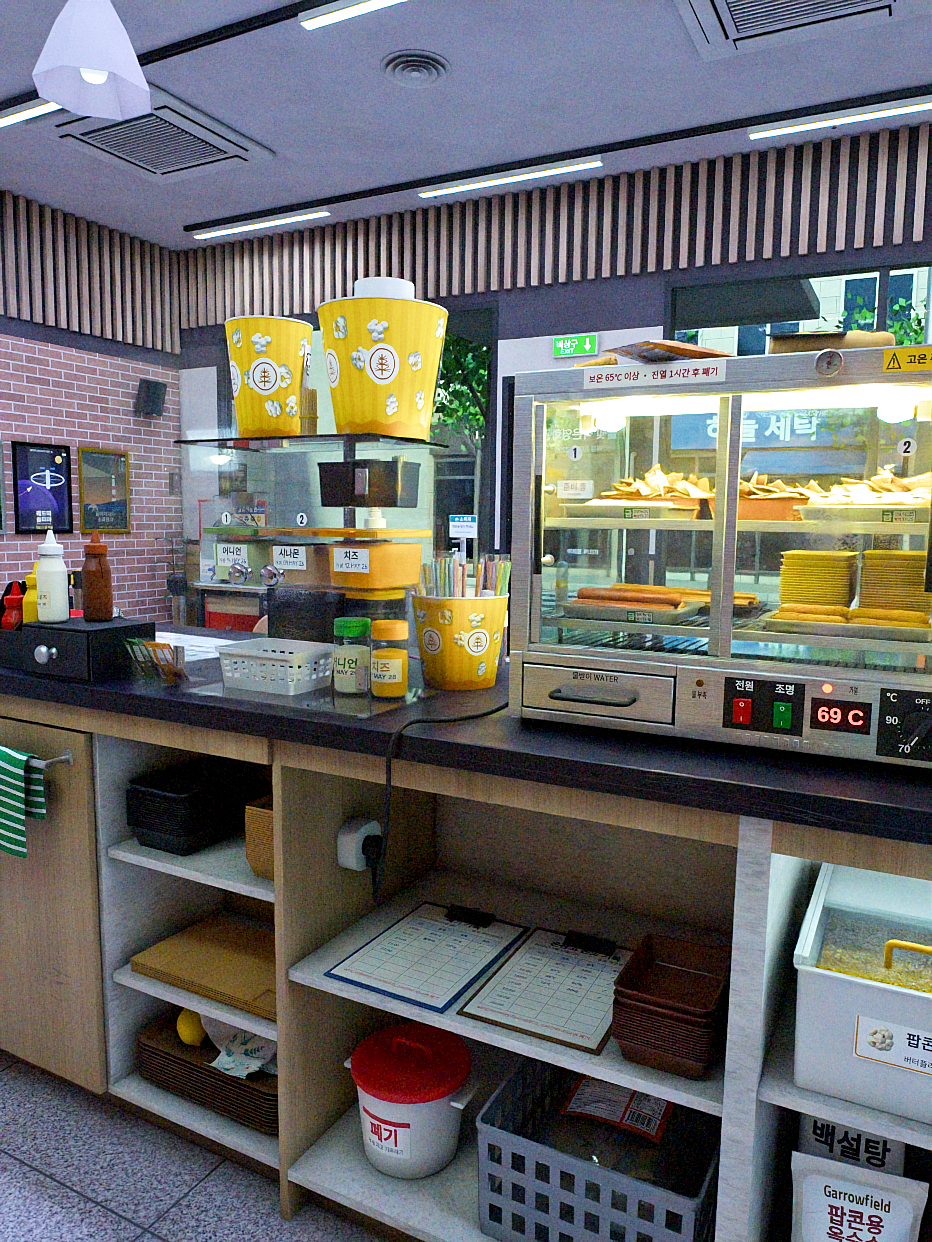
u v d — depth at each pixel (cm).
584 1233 125.7
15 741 168.0
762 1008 107.2
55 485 615.0
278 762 138.8
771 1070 112.1
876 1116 103.4
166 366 697.2
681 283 518.6
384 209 593.7
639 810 111.6
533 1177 128.7
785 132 445.1
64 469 620.6
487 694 151.9
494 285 570.0
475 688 156.0
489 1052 180.8
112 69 179.5
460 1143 154.1
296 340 141.0
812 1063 107.3
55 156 509.2
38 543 606.9
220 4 355.0
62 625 160.5
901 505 108.3
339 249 622.4
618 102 435.6
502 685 160.3
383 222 603.6
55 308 605.8
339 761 133.1
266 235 650.8
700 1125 159.4
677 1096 114.1
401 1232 143.6
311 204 578.8
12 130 474.4
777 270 493.3
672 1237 119.2
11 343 578.6
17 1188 154.3
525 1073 148.5
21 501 592.6
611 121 456.8
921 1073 101.2
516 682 127.9
